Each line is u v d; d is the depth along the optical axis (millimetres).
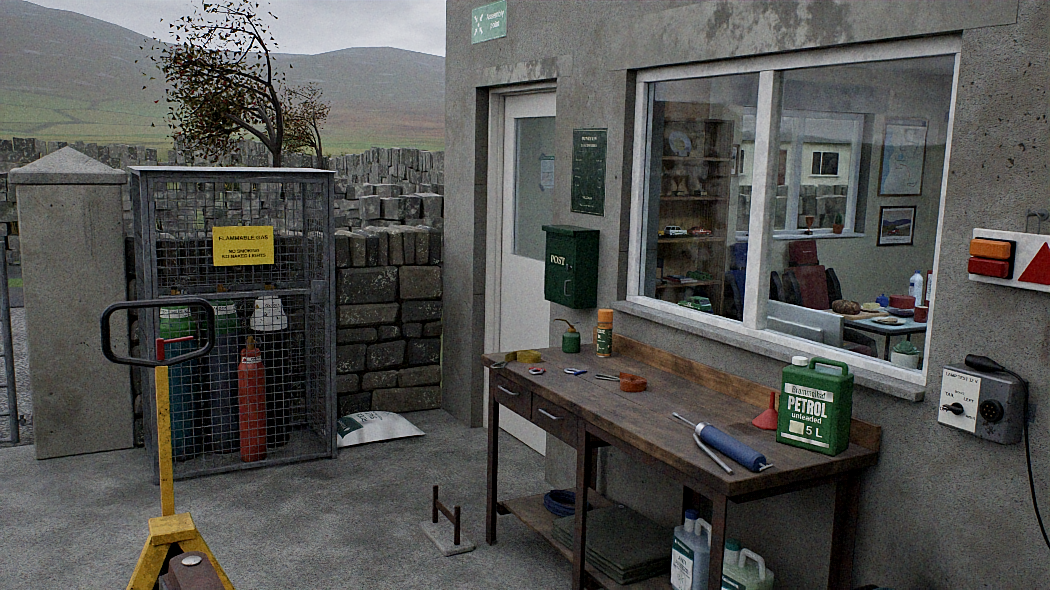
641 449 2732
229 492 4354
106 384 4812
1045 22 2156
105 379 4806
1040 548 2243
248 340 4680
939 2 2407
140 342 4809
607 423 2898
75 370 4727
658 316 3573
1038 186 2195
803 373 2616
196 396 4778
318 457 4808
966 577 2437
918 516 2565
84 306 4697
